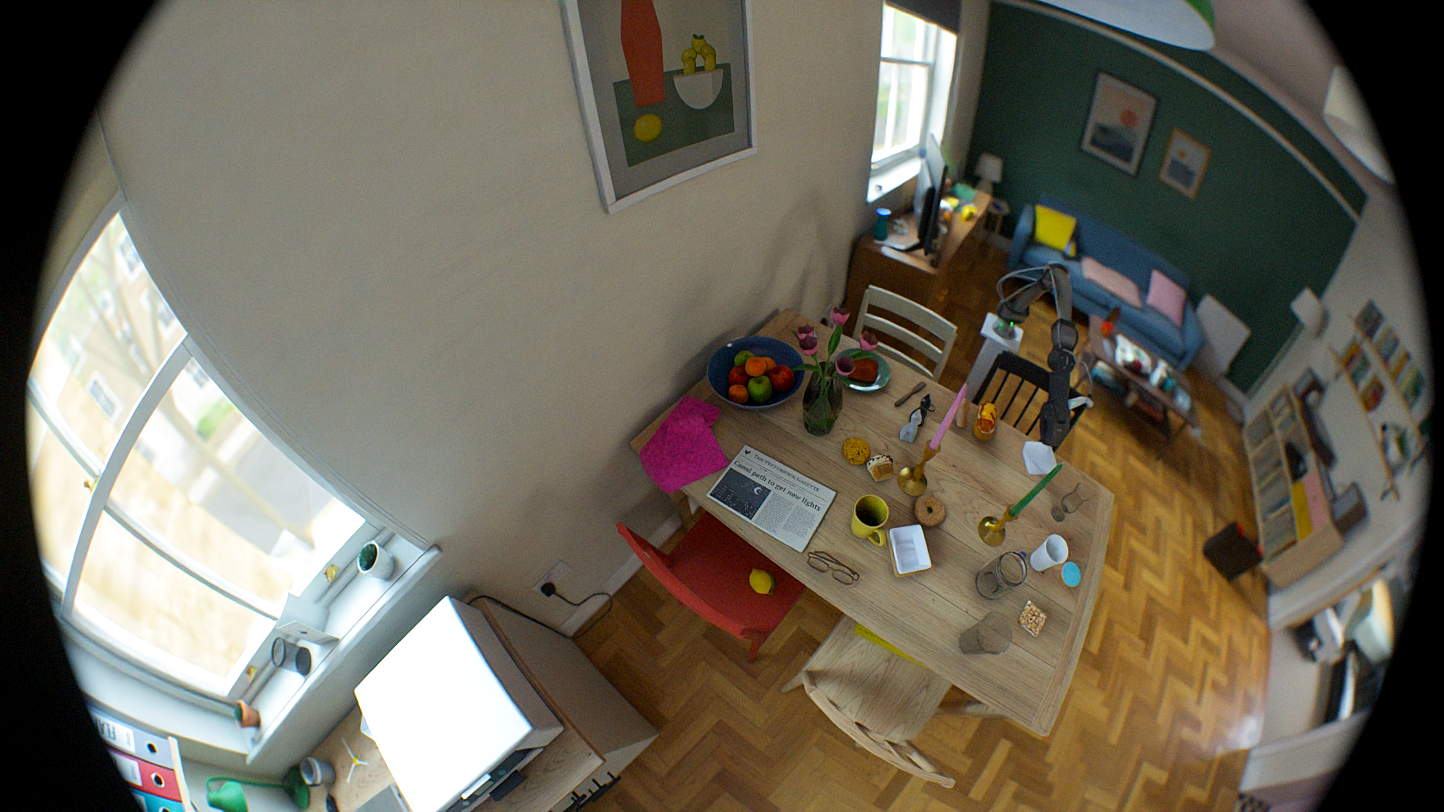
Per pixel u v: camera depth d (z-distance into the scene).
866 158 1.475
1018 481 0.973
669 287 1.012
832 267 1.735
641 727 1.071
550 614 1.283
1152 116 1.367
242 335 0.274
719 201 0.982
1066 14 1.336
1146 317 1.966
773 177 1.094
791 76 0.896
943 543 0.893
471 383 0.687
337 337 0.424
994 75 2.202
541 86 0.485
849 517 0.966
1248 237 1.141
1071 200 2.452
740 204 1.051
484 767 0.485
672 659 1.398
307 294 0.353
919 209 1.609
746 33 0.684
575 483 1.087
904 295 1.742
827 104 1.084
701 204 0.940
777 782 1.064
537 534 1.047
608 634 1.465
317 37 0.163
